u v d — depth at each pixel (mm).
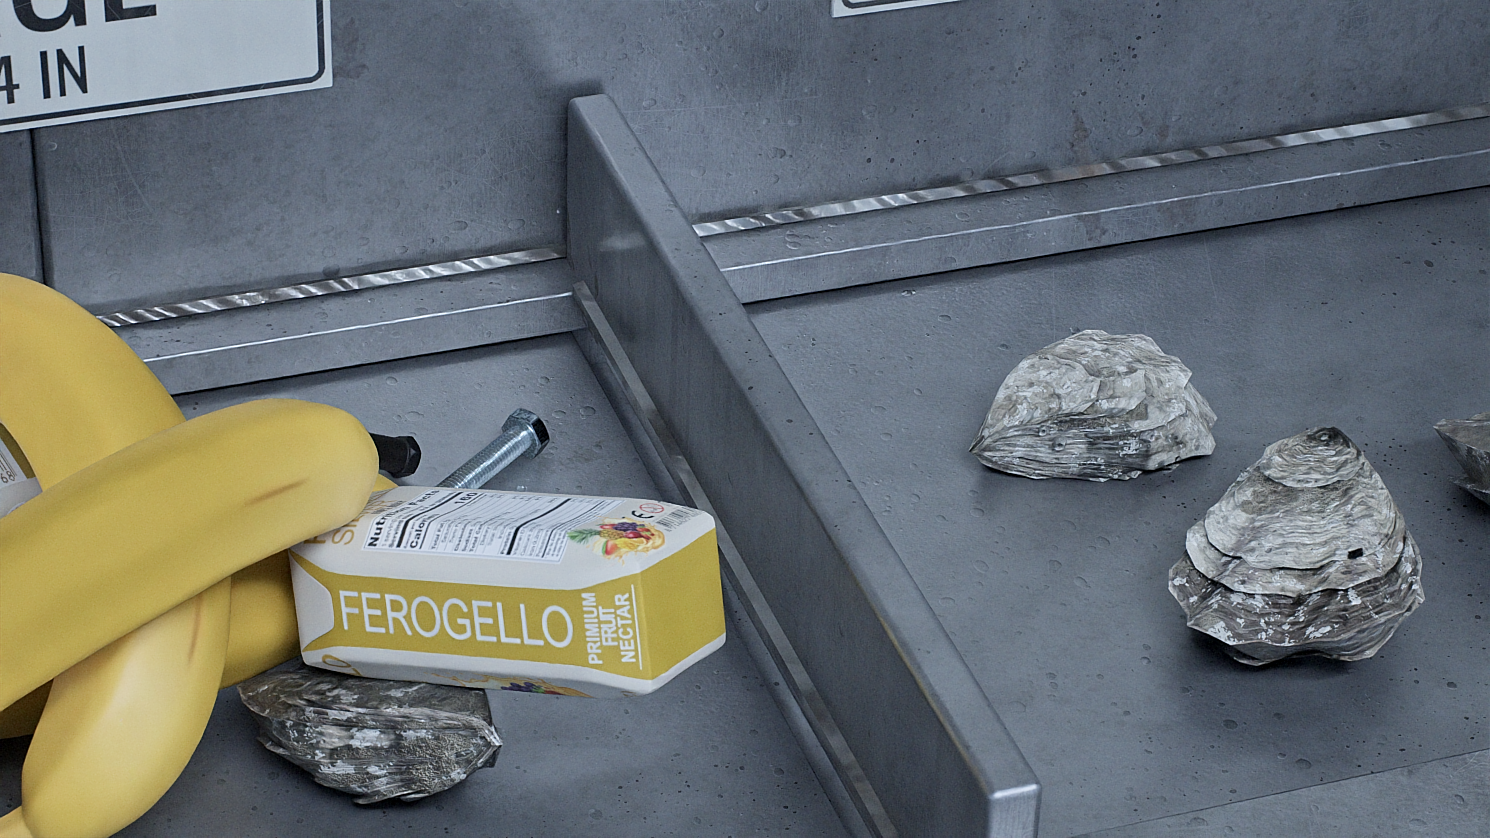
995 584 995
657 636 863
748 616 1003
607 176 1033
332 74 1037
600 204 1045
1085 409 1024
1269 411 1068
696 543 878
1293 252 1141
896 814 878
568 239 1086
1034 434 1027
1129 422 1026
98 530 831
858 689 891
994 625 980
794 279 1103
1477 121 1180
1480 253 1144
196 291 1062
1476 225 1158
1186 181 1143
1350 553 954
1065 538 1013
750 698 951
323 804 911
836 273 1107
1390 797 902
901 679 858
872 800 890
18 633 826
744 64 1082
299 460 859
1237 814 895
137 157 1031
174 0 1005
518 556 869
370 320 1062
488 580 871
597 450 1040
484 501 901
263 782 917
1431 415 1069
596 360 1102
